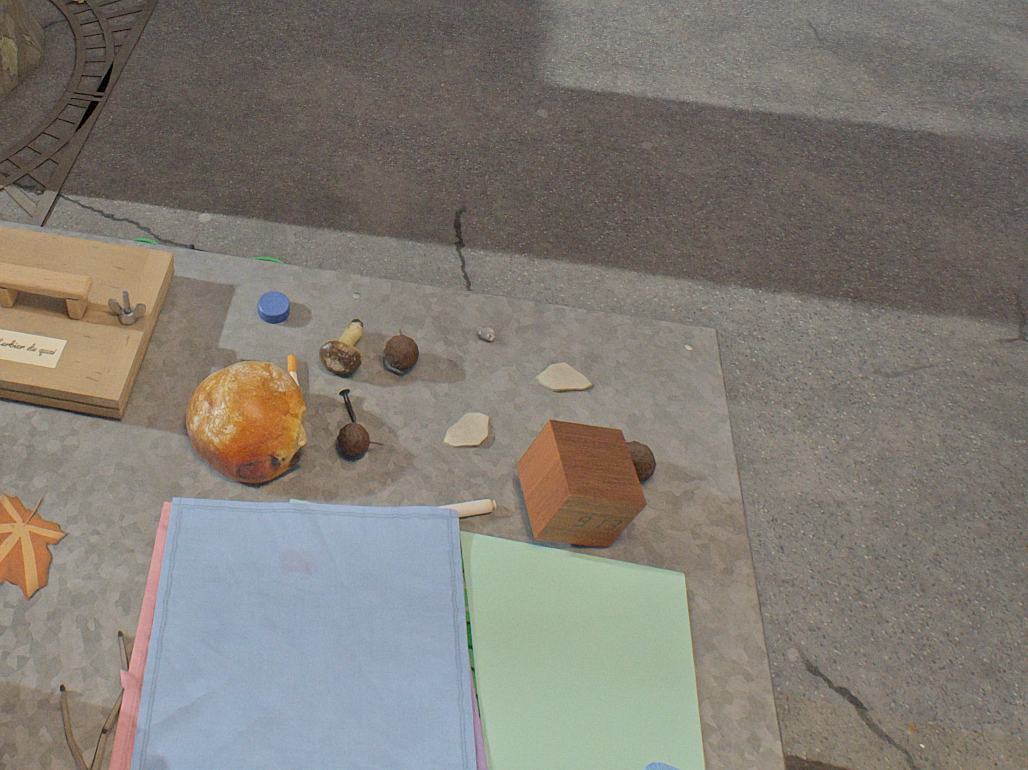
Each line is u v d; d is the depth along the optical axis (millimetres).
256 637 735
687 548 790
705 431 868
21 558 788
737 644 735
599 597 759
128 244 1039
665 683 713
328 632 737
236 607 754
